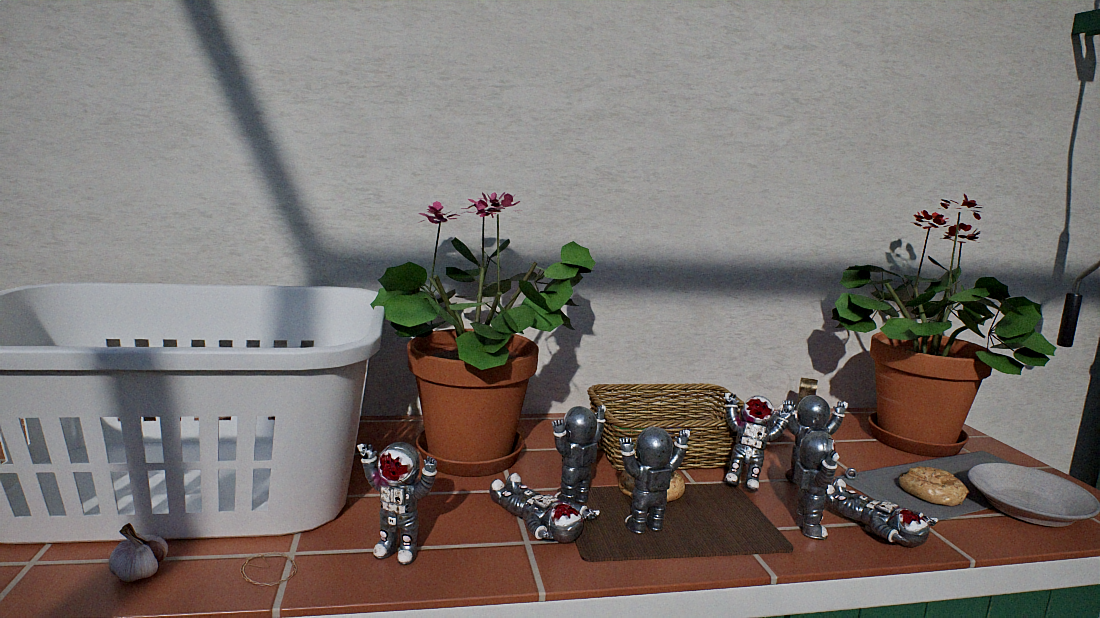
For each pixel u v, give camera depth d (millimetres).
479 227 1218
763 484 1059
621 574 804
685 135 1253
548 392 1306
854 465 1146
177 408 759
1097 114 1406
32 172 1069
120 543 741
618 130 1228
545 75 1185
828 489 961
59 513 851
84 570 747
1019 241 1434
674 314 1321
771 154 1291
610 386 1212
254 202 1140
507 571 798
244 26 1083
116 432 1053
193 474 976
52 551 777
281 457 802
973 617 927
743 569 827
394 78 1141
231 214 1137
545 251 1249
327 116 1134
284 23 1093
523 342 1116
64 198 1085
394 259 1202
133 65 1065
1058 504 1013
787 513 971
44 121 1057
